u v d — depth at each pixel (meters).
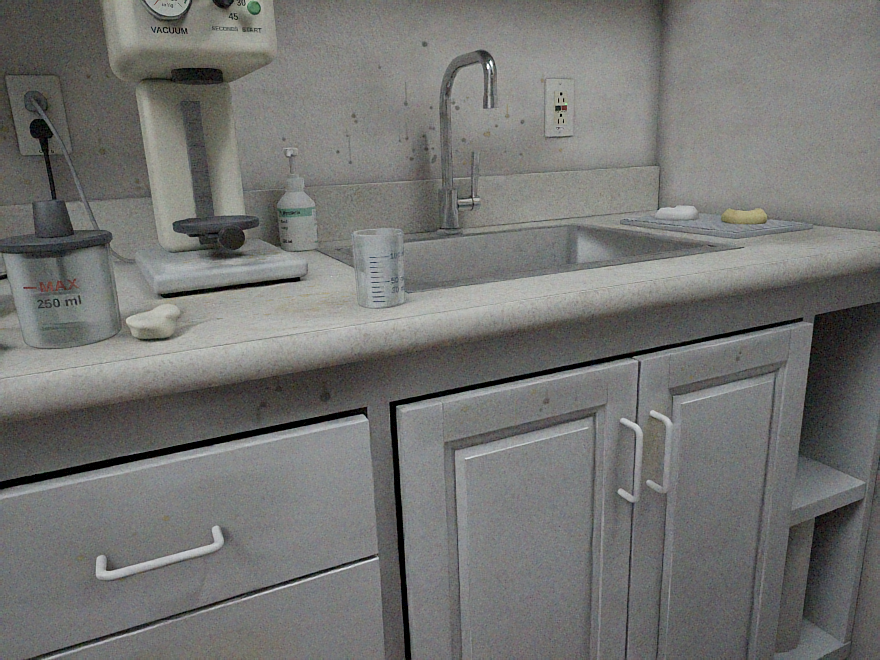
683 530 0.942
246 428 0.653
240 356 0.593
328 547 0.699
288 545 0.679
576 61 1.386
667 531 0.936
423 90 1.258
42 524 0.572
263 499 0.655
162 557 0.593
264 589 0.685
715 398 0.907
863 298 1.031
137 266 1.033
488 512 0.782
